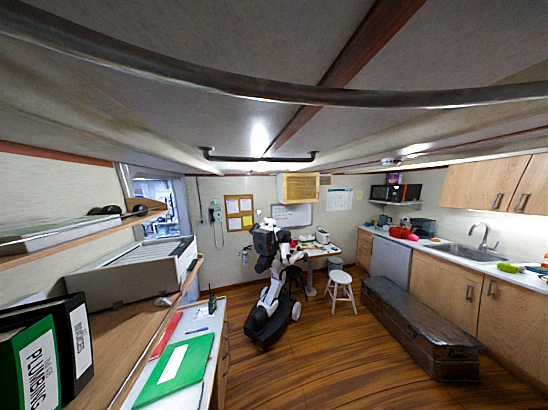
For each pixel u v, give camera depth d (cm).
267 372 149.8
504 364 171.1
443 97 17.8
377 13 13.5
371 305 207.3
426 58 19.8
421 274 204.9
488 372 166.5
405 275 218.5
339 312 206.6
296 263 277.0
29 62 21.7
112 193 98.0
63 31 10.6
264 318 168.1
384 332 185.3
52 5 15.4
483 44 19.8
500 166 167.5
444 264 184.3
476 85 27.5
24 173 68.4
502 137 67.3
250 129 37.6
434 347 148.2
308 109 26.5
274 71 18.9
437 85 25.4
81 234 60.3
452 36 17.9
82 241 58.2
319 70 19.1
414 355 164.6
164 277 84.2
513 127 57.5
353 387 142.5
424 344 154.1
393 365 158.5
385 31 14.9
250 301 226.0
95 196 88.8
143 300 84.3
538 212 155.4
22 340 41.8
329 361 156.8
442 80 24.4
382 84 22.9
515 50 22.0
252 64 17.9
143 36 16.1
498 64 23.7
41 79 23.5
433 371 152.9
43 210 71.2
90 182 87.4
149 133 40.7
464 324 180.4
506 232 187.2
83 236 60.9
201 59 17.6
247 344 171.1
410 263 213.7
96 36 10.8
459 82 25.7
